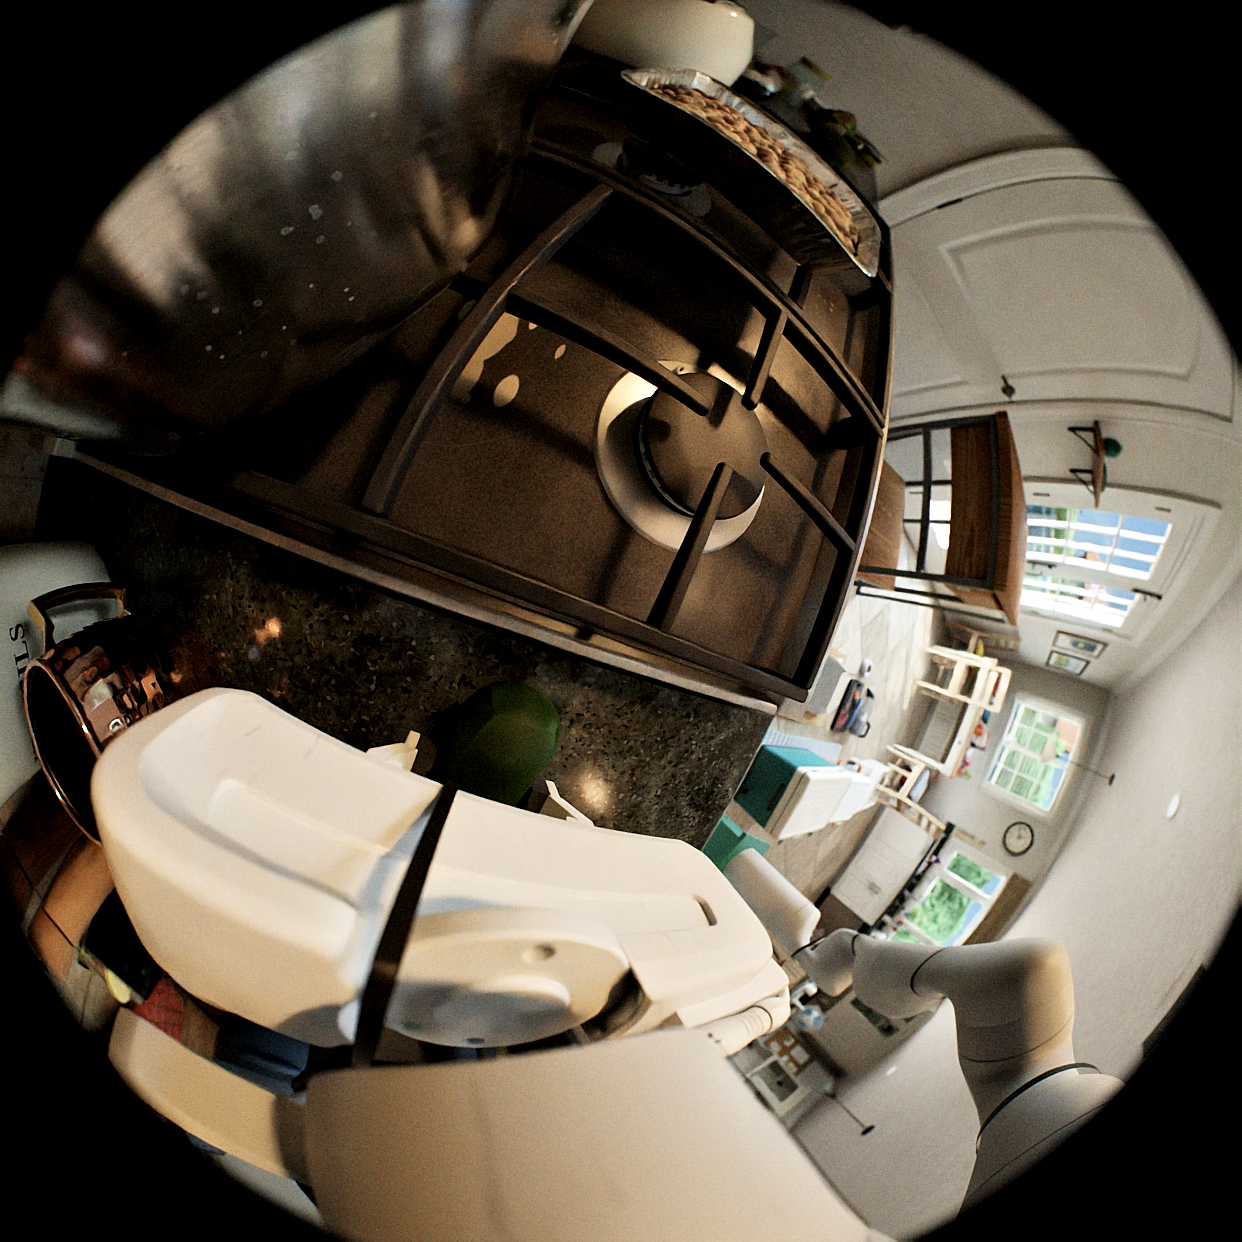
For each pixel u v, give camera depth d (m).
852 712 2.045
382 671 0.135
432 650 0.143
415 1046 0.076
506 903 0.061
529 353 0.132
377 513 0.093
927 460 0.649
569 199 0.102
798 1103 1.253
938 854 2.586
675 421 0.147
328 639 0.120
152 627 0.051
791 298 0.140
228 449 0.079
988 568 0.524
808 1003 2.767
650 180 0.103
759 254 0.160
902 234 0.336
